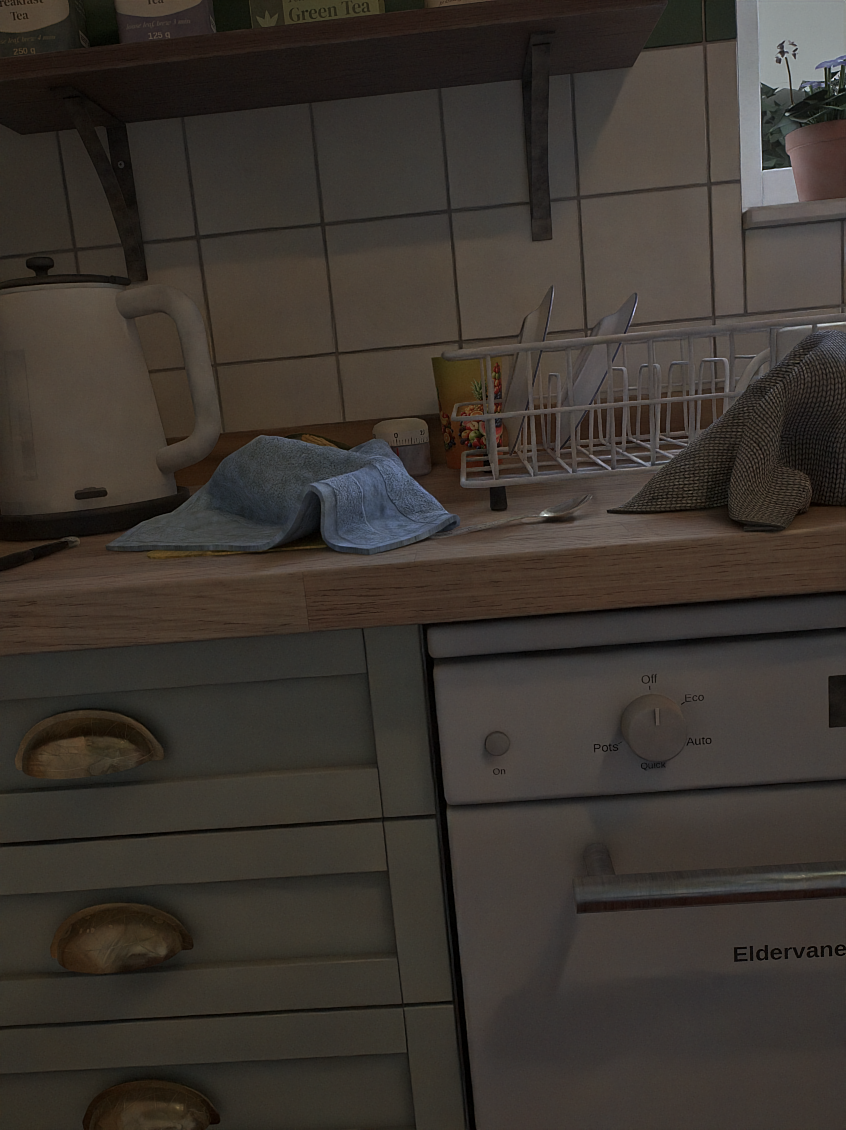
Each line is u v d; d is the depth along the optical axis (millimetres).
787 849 656
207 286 1202
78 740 653
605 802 655
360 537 670
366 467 689
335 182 1171
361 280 1193
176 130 1166
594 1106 702
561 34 990
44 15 999
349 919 702
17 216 1194
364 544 649
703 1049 689
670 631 631
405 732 663
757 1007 681
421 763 667
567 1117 705
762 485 626
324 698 669
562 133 1149
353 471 726
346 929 704
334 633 651
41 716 680
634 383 1204
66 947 688
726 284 1176
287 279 1196
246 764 681
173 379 1227
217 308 1206
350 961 701
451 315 1197
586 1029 690
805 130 1159
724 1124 701
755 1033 685
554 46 1026
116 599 611
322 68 1027
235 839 685
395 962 699
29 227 1197
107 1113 717
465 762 649
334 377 1218
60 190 1186
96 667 663
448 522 678
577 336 1195
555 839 661
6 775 691
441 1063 714
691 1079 694
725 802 651
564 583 597
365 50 983
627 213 1164
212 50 959
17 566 721
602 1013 687
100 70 969
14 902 711
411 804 674
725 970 676
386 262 1187
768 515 607
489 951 681
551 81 1138
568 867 665
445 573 598
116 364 864
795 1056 687
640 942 674
